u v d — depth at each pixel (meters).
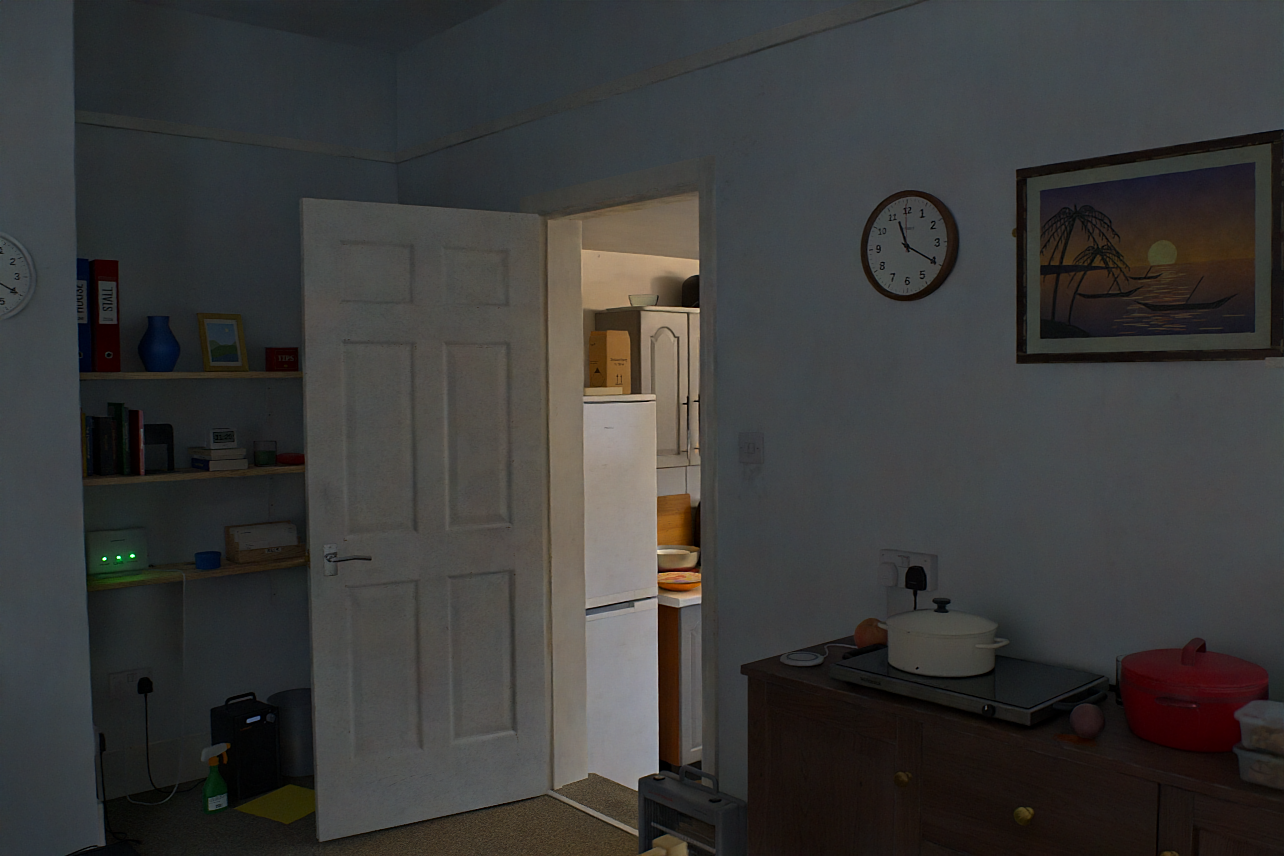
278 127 4.031
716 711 3.099
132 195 3.691
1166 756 1.784
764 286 2.915
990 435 2.424
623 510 4.476
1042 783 1.889
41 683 3.089
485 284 3.551
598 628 4.404
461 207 4.022
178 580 3.591
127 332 3.695
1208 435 2.066
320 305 3.276
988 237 2.408
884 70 2.598
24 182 3.023
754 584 2.982
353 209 3.316
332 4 3.754
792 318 2.846
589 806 3.636
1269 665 1.993
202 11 3.789
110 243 3.648
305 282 3.250
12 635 3.035
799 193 2.812
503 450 3.608
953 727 2.010
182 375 3.583
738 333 2.993
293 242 4.086
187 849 3.283
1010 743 1.922
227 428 3.785
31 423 3.056
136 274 3.709
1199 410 2.078
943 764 2.043
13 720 3.040
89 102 3.585
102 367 3.406
